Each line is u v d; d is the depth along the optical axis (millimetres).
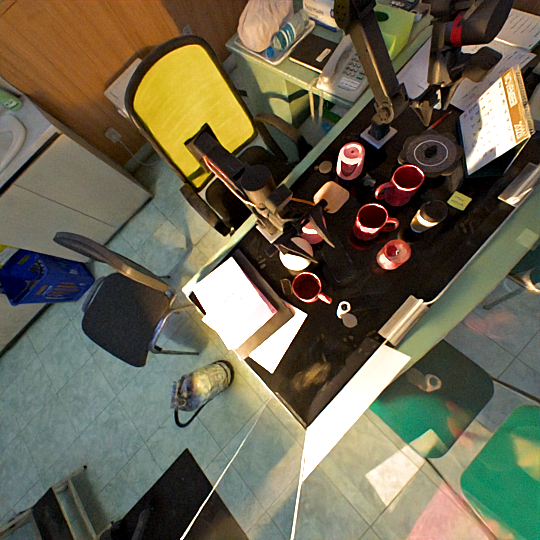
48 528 1223
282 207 410
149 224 1826
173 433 1394
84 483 1440
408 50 813
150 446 1406
